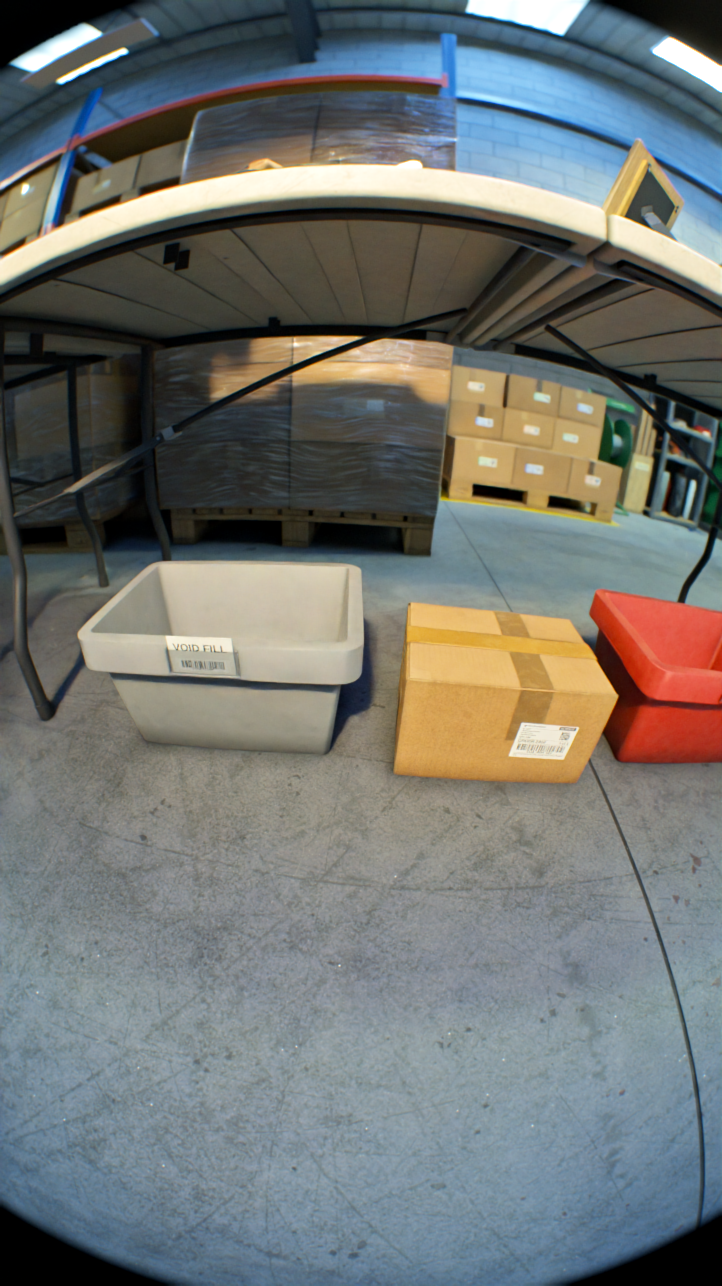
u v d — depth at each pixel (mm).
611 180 1752
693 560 2021
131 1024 252
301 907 417
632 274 256
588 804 559
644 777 601
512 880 454
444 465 2819
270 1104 207
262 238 334
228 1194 99
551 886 442
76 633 901
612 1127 147
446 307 619
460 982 339
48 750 566
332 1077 242
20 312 363
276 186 210
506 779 601
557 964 346
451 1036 284
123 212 206
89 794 510
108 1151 103
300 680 515
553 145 1636
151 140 1225
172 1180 97
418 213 243
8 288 237
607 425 2743
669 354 538
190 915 386
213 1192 97
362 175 205
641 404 592
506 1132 175
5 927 293
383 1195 118
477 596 1221
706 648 741
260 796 558
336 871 464
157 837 473
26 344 485
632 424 3093
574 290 402
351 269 447
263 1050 261
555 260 292
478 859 484
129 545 1512
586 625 1104
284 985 330
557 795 578
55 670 761
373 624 1027
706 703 507
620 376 830
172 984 307
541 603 1213
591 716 530
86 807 489
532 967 347
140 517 1819
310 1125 191
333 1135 183
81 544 1421
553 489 2502
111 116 1161
